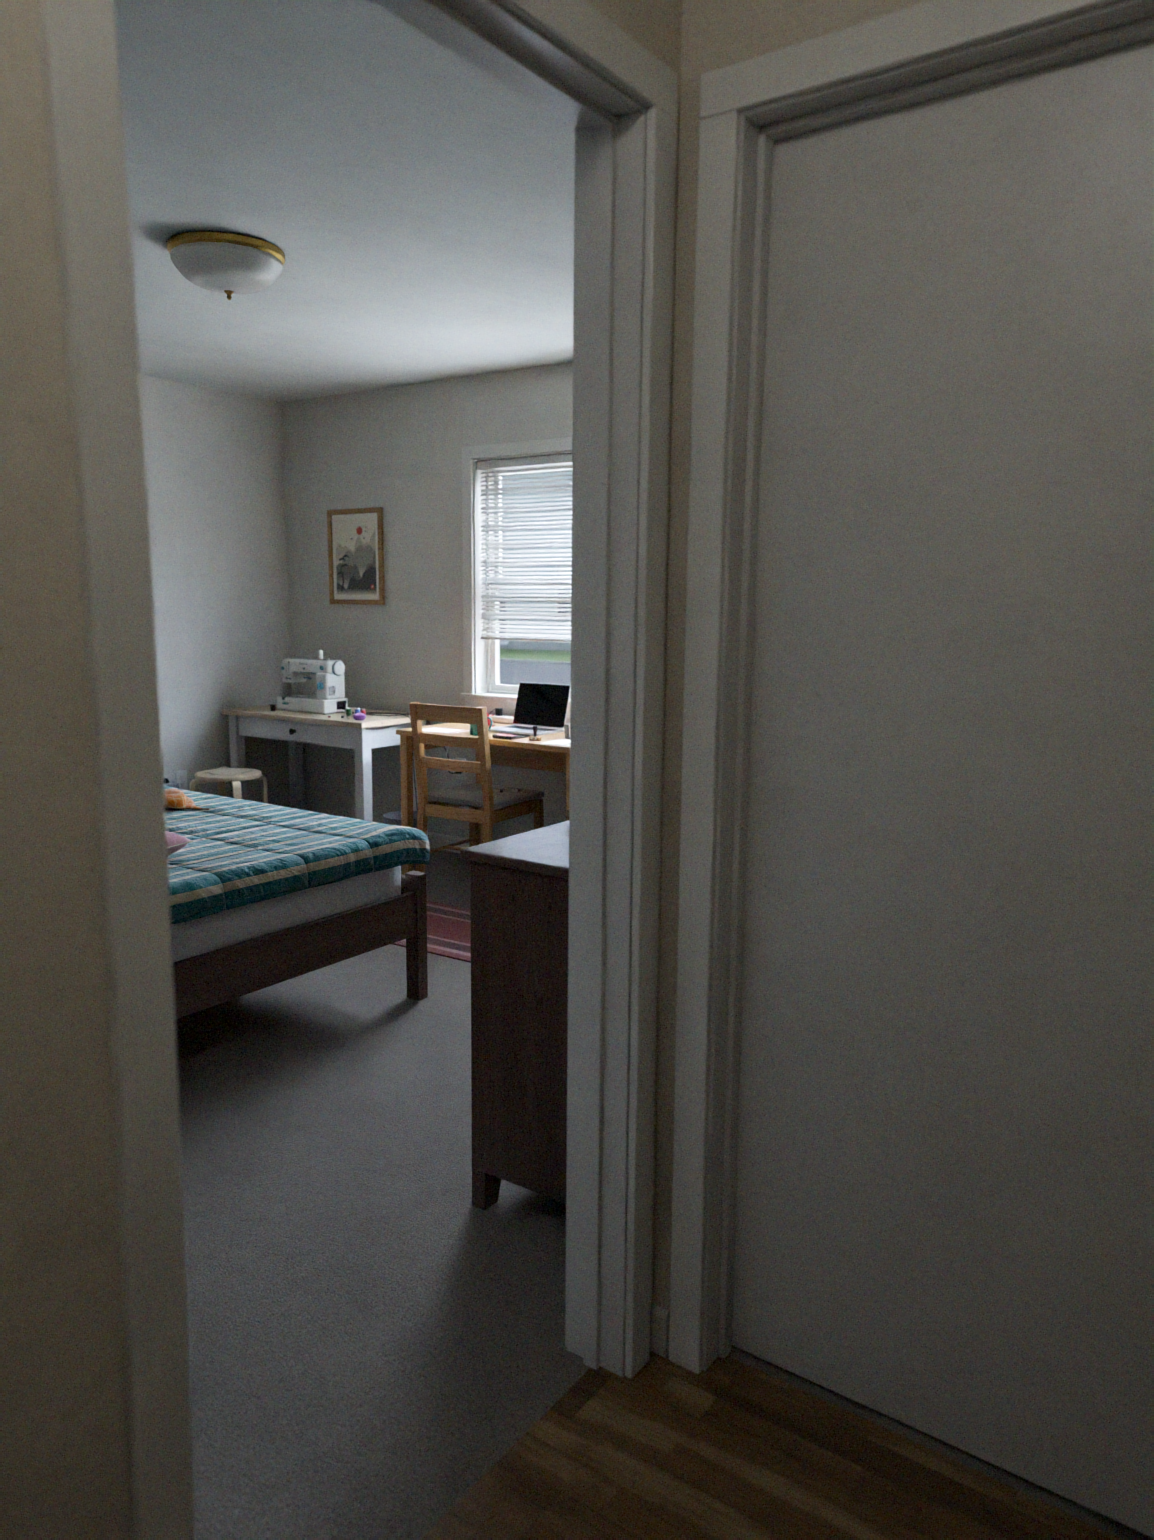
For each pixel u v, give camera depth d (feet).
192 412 19.193
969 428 5.195
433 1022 11.646
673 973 6.229
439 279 12.693
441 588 18.979
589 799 5.964
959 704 5.376
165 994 3.539
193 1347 6.634
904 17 4.862
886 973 5.765
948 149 5.107
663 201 5.436
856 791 5.734
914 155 5.195
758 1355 6.527
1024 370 5.031
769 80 5.234
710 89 5.406
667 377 5.627
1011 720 5.246
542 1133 7.669
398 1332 6.761
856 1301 6.111
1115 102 4.716
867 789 5.698
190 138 8.978
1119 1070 5.171
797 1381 6.379
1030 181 4.930
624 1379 6.374
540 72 4.915
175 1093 3.610
